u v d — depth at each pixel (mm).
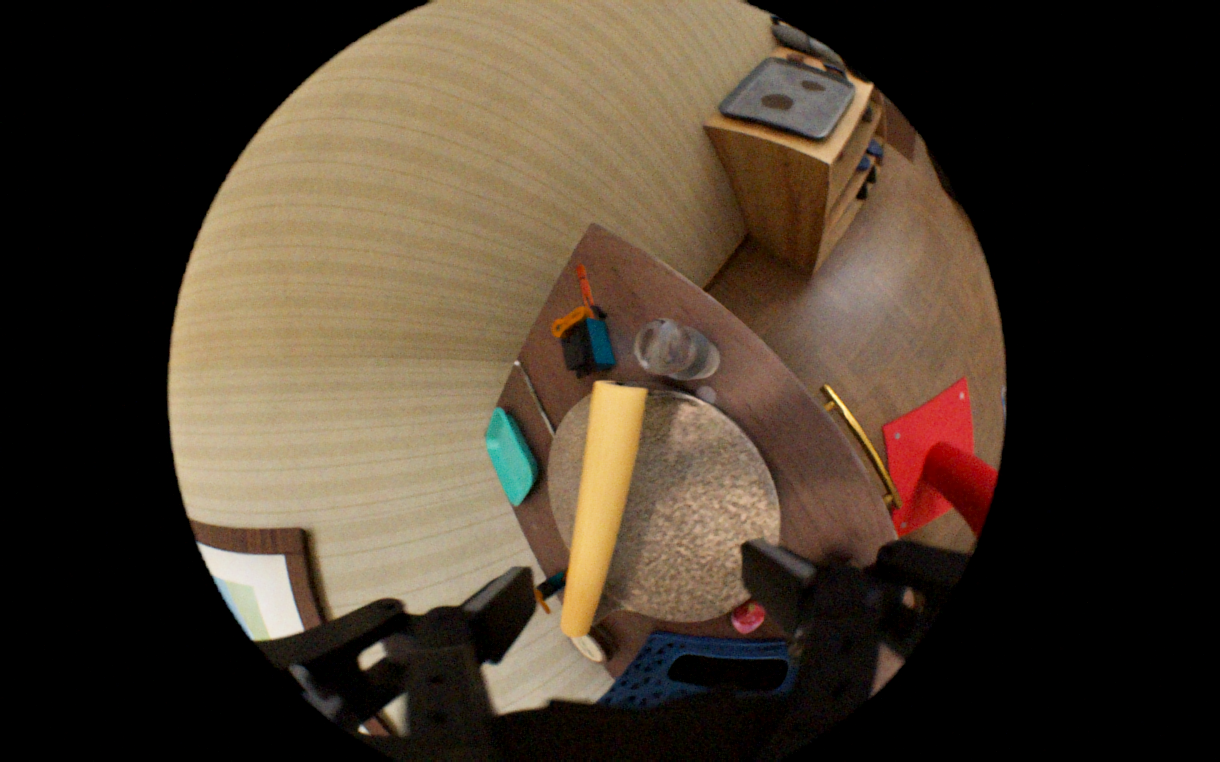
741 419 123
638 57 135
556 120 219
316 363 270
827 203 226
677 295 149
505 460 339
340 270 221
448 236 299
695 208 483
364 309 293
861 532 62
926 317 224
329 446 222
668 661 108
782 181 281
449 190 242
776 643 74
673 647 123
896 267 285
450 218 278
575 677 180
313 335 248
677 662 131
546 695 145
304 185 89
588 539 115
